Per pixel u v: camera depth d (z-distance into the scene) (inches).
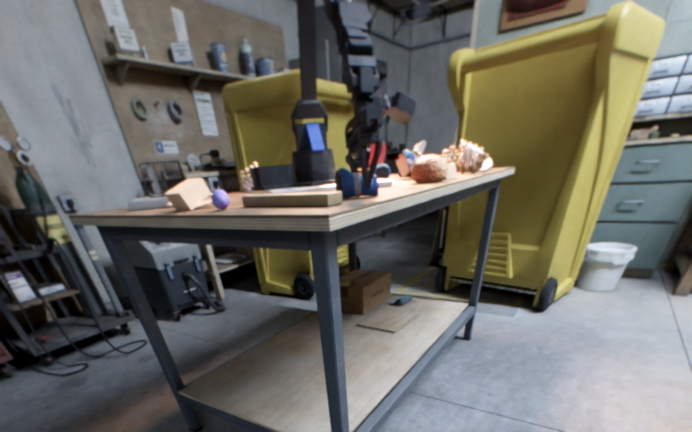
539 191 74.82
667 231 92.71
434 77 197.27
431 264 131.65
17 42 74.23
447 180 40.03
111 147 93.45
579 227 82.37
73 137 86.35
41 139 81.67
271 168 36.94
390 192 31.30
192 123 108.47
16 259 66.20
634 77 65.89
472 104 75.74
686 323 76.11
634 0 84.50
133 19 88.85
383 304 75.30
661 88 85.51
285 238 25.18
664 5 82.70
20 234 80.73
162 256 88.87
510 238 83.34
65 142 85.37
